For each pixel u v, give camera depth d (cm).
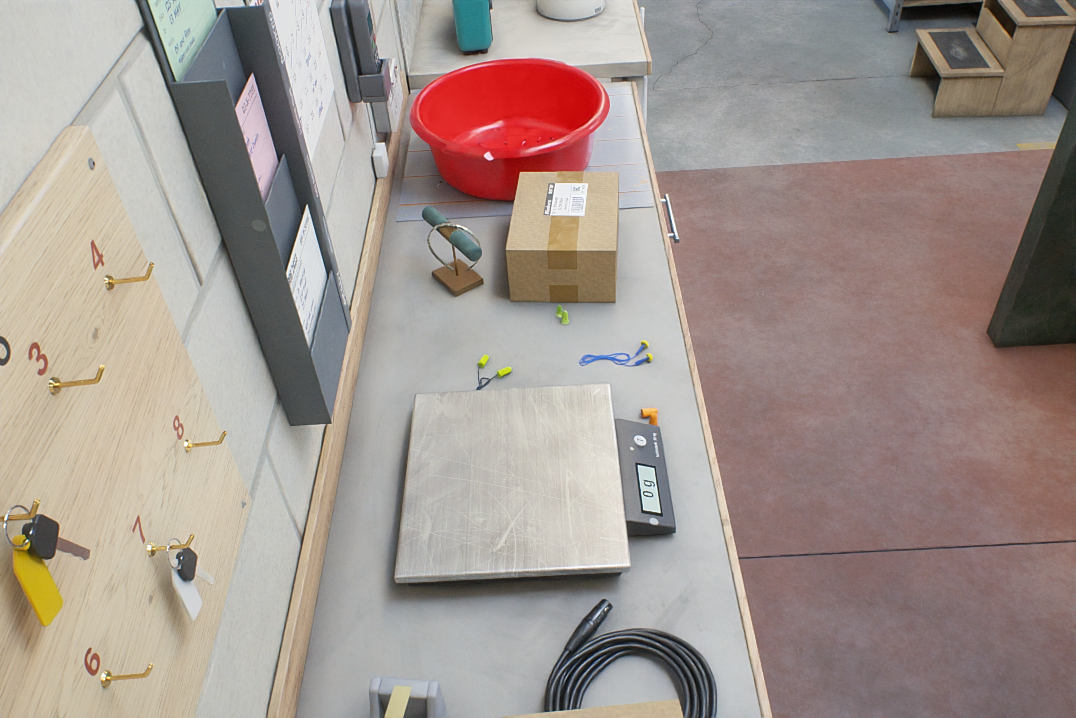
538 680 104.3
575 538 113.2
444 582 112.8
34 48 60.3
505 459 123.3
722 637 107.1
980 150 349.3
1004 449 240.7
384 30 194.8
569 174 163.2
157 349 71.6
